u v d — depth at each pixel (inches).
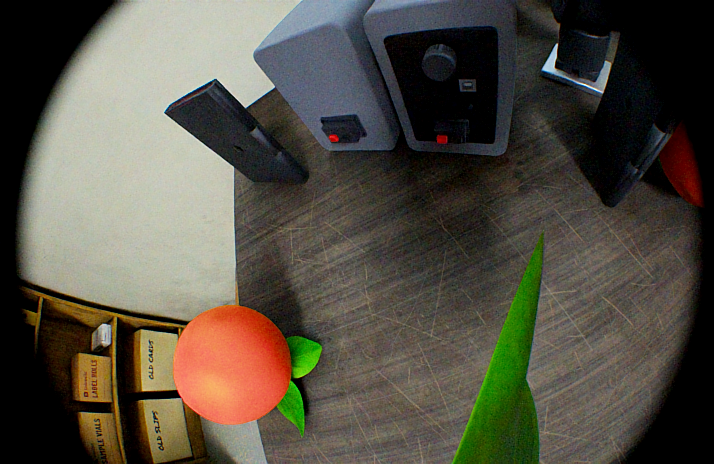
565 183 7.42
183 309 48.06
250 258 11.83
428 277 8.29
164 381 41.11
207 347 5.90
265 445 8.15
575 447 4.64
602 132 6.65
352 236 10.01
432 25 4.93
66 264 23.90
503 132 7.44
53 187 15.13
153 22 10.19
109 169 17.51
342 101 8.58
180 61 13.41
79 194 17.61
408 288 8.42
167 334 47.04
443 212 8.89
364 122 9.37
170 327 49.05
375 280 8.98
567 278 6.51
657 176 5.85
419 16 4.80
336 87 7.97
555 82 8.81
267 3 12.35
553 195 7.49
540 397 5.69
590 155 7.29
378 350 8.04
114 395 29.57
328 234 10.50
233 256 37.04
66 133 12.45
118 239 25.08
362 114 8.96
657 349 4.45
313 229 10.91
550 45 9.59
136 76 12.63
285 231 11.52
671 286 4.76
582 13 4.98
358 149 11.29
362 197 10.50
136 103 14.28
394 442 6.74
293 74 7.81
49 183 14.53
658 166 5.89
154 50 11.83
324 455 7.29
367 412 7.40
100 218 21.31
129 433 33.70
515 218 7.79
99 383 28.62
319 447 7.46
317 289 9.76
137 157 18.09
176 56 12.97
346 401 7.78
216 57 14.32
